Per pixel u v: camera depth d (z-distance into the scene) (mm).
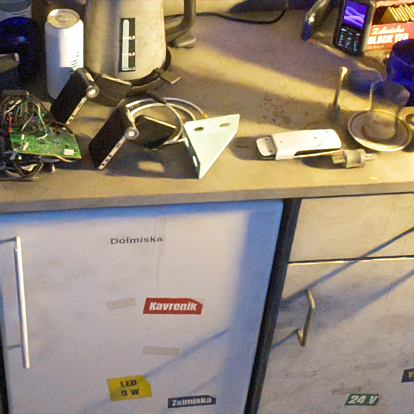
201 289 1712
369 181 1532
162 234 1610
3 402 2010
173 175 1552
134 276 1679
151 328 1780
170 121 1654
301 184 1531
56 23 1611
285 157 1564
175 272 1677
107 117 1665
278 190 1531
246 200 1585
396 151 1584
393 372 1892
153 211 1577
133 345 1812
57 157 1540
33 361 1829
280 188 1528
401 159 1569
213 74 1750
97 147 1573
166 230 1604
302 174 1548
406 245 1640
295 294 1713
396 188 1542
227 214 1586
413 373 1897
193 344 1819
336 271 1677
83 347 1808
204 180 1542
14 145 1497
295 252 1638
